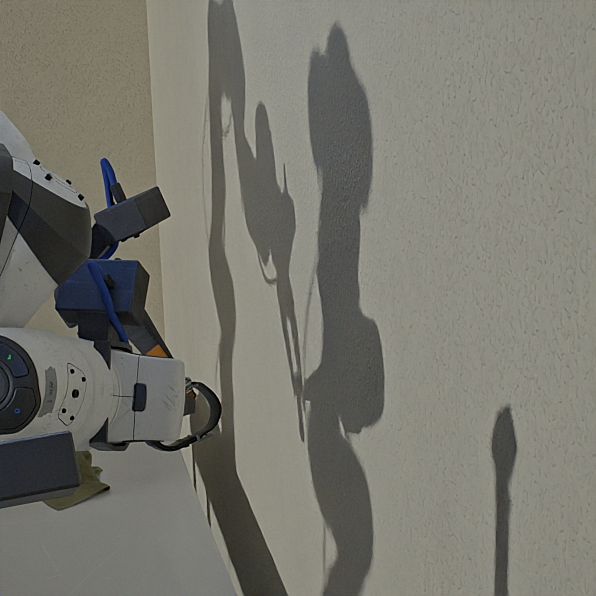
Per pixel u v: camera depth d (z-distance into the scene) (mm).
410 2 918
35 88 2555
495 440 825
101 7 2539
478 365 844
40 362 953
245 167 1625
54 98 2567
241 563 1945
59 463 672
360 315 1130
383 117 1009
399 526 1064
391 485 1078
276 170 1435
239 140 1650
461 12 819
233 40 1631
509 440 800
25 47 2531
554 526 742
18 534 1731
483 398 840
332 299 1227
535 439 759
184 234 2277
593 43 640
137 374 1078
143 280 1153
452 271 879
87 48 2554
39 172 1016
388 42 979
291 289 1410
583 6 648
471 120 818
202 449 2286
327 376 1275
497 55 766
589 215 661
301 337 1381
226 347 1908
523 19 723
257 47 1482
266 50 1433
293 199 1361
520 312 765
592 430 680
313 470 1378
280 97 1381
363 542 1189
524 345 763
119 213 1293
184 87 2114
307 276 1326
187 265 2272
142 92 2597
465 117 828
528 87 724
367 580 1187
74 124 2588
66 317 1155
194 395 1385
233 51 1638
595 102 644
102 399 1048
